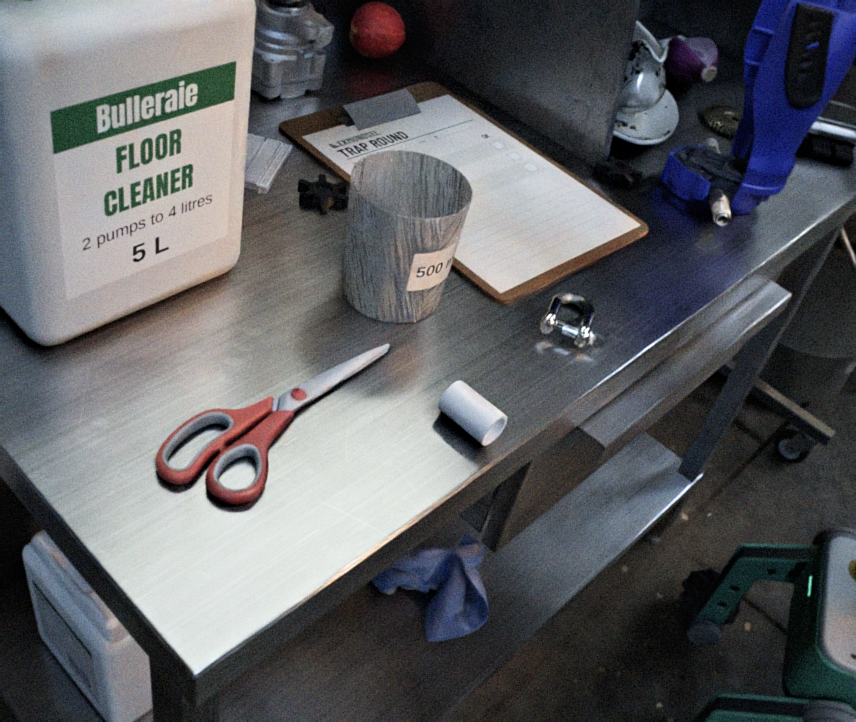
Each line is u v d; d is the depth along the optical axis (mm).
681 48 1184
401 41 1105
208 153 676
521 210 930
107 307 694
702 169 996
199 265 742
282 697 1258
